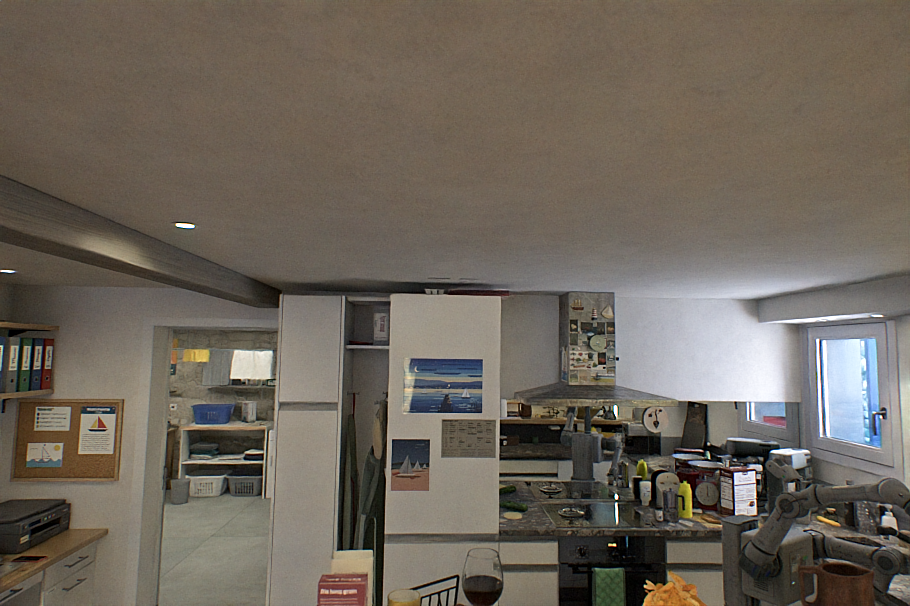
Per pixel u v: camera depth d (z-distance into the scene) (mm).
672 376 3857
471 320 3212
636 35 714
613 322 3578
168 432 7452
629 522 3282
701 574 3162
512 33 712
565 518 3340
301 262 2571
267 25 704
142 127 1034
